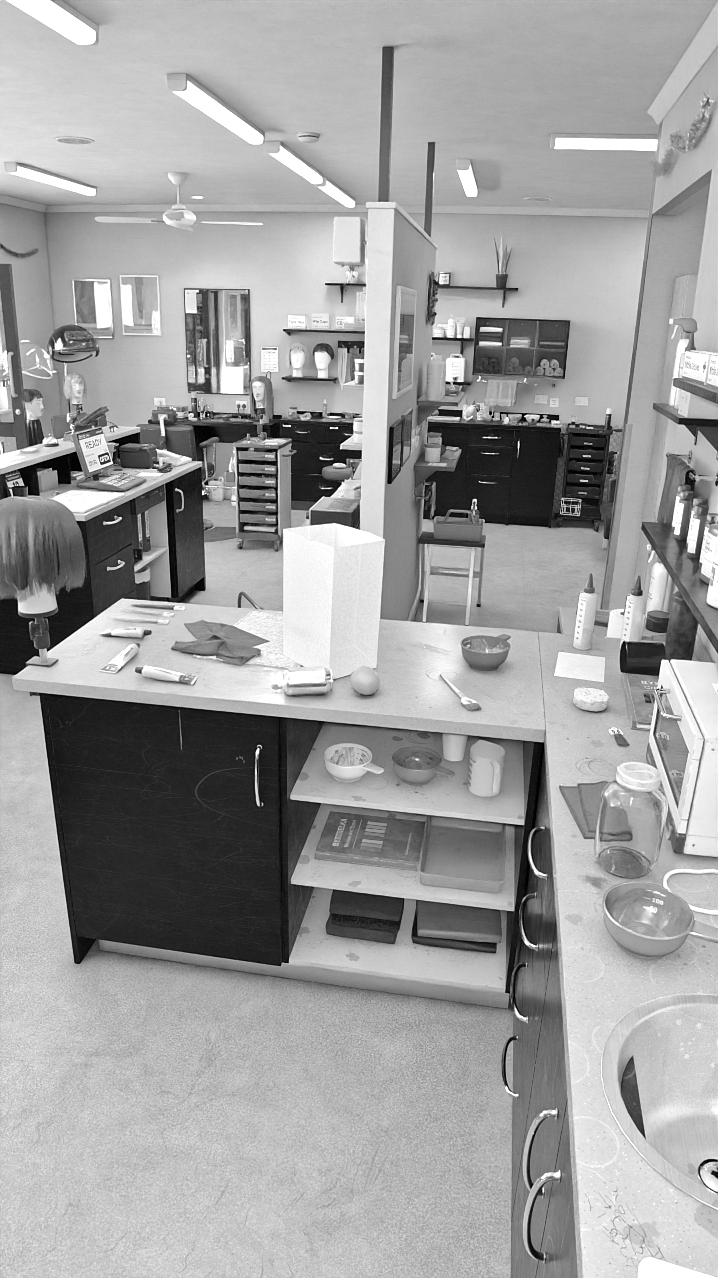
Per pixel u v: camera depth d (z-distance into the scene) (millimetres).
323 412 8005
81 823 2229
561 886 1371
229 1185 1799
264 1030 2209
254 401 7823
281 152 4793
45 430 8224
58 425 7792
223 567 6233
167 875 2243
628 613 2327
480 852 2367
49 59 3216
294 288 7717
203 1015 2250
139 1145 1881
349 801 2126
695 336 2737
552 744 1834
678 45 2854
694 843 1435
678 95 3278
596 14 2600
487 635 2457
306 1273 1628
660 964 1206
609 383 7566
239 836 2160
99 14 2714
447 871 2281
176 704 2033
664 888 1274
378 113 4021
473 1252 1676
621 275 7240
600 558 6762
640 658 2155
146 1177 1808
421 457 4900
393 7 2610
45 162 5509
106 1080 2043
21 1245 1656
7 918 2584
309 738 2332
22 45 3040
